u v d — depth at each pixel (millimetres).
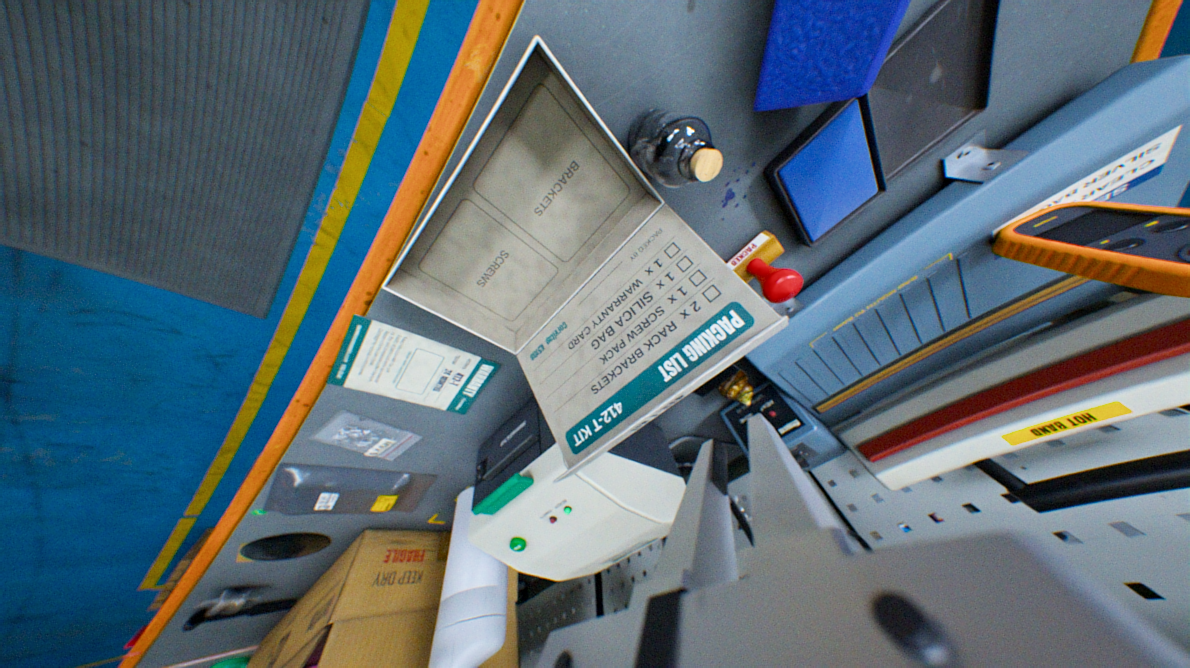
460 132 219
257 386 1307
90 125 795
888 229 332
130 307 1045
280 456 391
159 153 831
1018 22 251
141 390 1231
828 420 513
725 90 232
